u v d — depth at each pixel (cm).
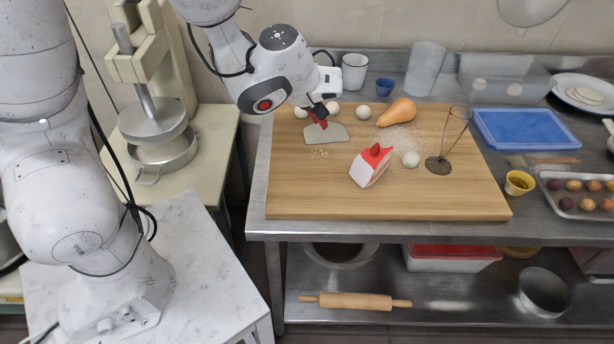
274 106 66.3
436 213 76.2
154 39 90.4
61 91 34.9
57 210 36.0
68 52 34.5
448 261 127.4
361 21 113.1
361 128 96.1
